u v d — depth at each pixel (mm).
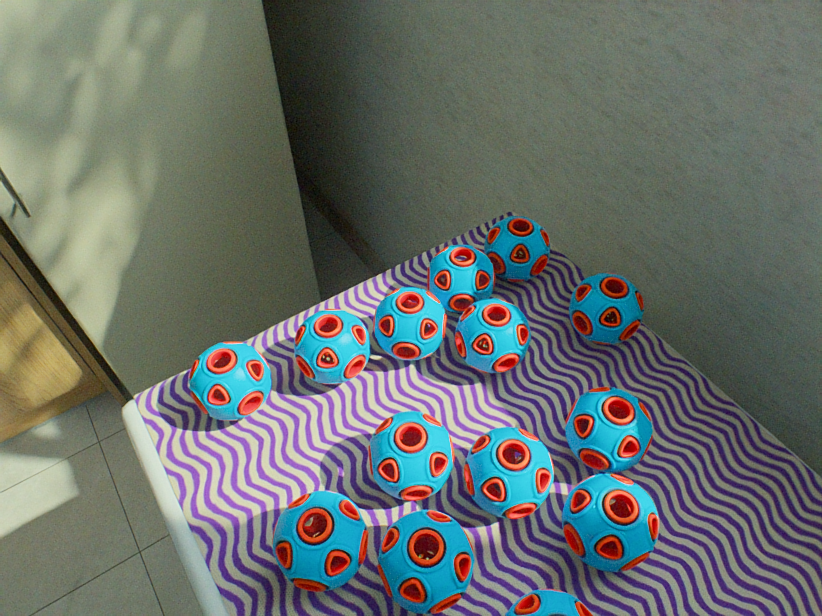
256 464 542
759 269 682
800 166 587
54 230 1061
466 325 567
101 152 1018
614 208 840
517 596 469
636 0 659
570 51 777
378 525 506
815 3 509
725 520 506
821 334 650
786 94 567
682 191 726
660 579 476
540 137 906
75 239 1097
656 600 466
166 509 518
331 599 468
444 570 418
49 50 870
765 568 480
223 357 574
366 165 1531
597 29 723
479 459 478
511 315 562
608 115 772
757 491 522
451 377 601
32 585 1260
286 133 1218
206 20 975
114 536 1330
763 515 508
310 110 1696
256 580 477
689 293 792
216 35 1001
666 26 643
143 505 1376
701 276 761
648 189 771
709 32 604
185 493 524
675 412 574
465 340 565
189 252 1272
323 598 469
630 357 615
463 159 1122
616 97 747
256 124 1162
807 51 533
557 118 856
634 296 580
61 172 1000
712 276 746
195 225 1235
